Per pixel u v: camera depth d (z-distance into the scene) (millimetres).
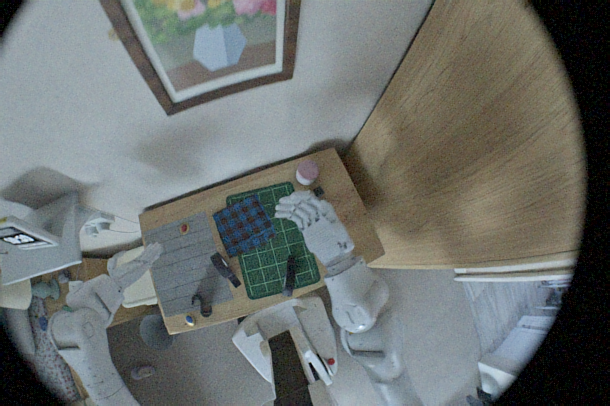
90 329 238
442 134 406
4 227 229
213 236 666
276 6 247
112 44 203
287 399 388
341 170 760
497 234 308
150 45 230
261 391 1069
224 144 552
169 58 263
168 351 1151
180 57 270
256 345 917
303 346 717
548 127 165
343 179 747
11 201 308
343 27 323
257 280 616
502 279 871
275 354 670
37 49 139
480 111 289
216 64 311
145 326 1032
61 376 554
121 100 292
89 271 827
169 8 195
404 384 245
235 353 1182
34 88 176
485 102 271
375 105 646
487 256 340
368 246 660
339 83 482
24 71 147
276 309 1041
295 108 521
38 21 114
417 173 533
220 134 505
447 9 252
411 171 556
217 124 466
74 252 363
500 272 927
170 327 547
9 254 332
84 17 150
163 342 1045
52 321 210
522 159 228
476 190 350
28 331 567
